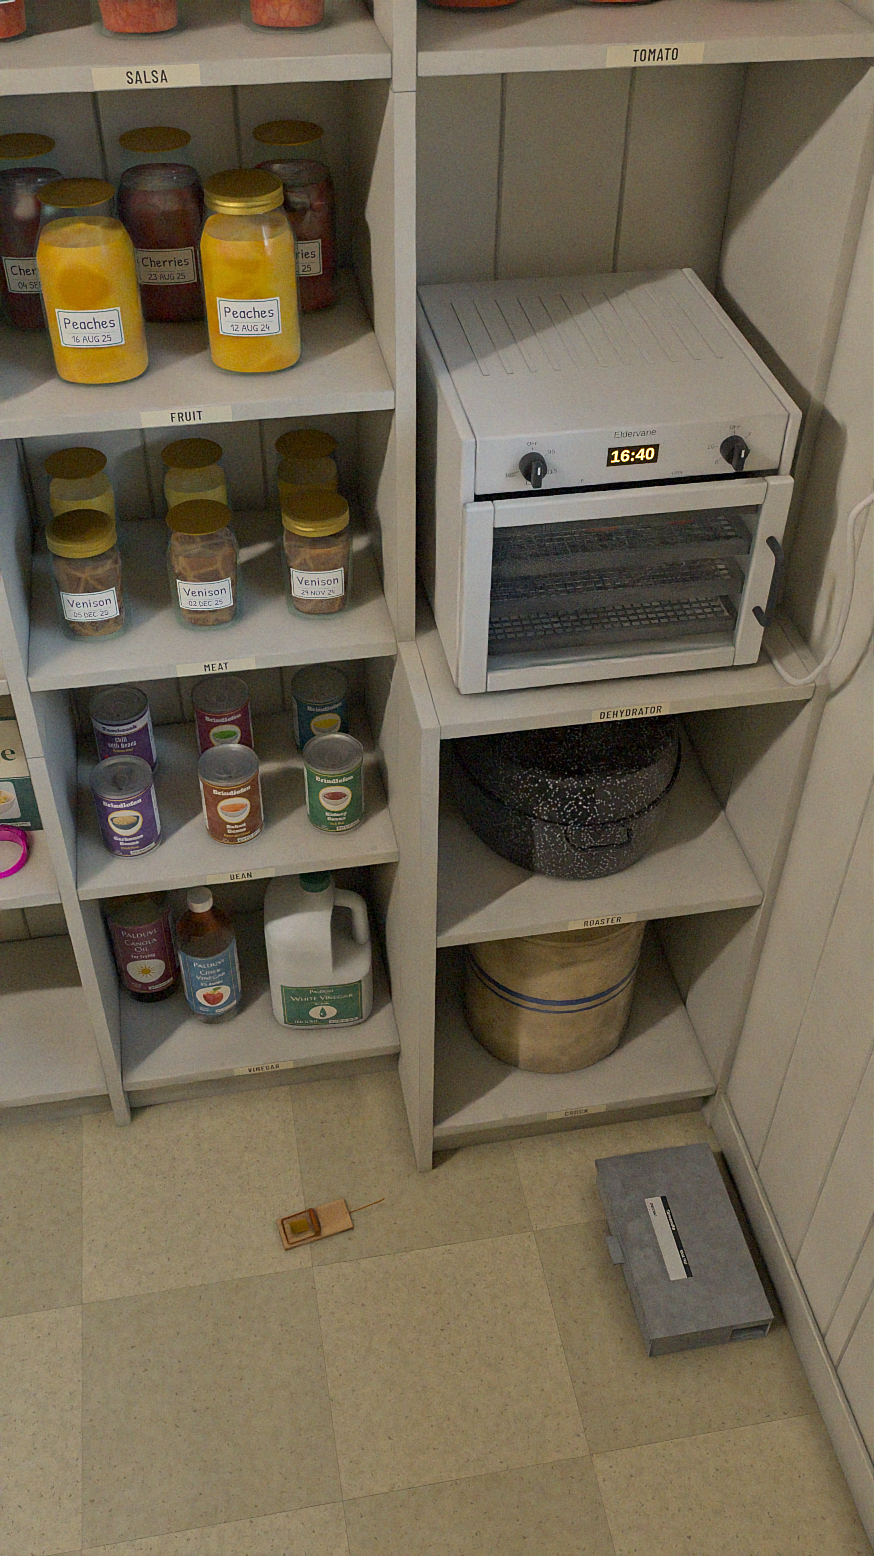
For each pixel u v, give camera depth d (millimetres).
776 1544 1661
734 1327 1810
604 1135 2068
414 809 1587
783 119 1441
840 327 1402
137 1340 1833
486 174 1543
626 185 1579
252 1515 1677
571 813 1671
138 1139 2054
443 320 1479
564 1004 1917
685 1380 1803
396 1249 1931
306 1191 1995
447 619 1492
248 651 1550
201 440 1637
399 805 1729
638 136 1545
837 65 1314
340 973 1999
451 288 1538
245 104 1451
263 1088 2119
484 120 1504
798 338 1465
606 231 1610
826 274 1385
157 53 1153
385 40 1188
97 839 1799
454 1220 1965
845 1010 1578
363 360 1410
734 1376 1807
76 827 1815
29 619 1590
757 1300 1825
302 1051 2050
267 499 1766
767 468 1377
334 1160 2032
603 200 1586
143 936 2003
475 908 1720
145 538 1712
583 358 1419
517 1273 1907
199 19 1226
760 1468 1724
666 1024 2093
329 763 1750
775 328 1518
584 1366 1815
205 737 1857
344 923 2068
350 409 1369
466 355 1421
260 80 1158
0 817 1788
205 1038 2065
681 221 1619
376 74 1171
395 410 1378
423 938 1679
